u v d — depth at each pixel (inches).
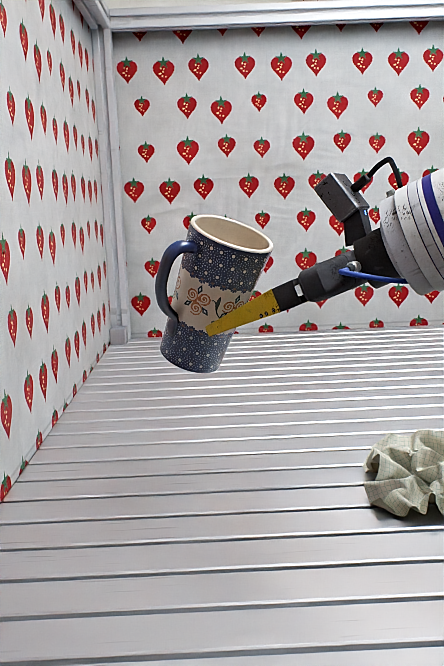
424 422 37.95
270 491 29.65
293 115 63.69
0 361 30.53
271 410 41.33
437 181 24.11
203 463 33.22
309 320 66.74
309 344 60.56
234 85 63.17
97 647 19.51
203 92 63.22
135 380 49.99
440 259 24.00
